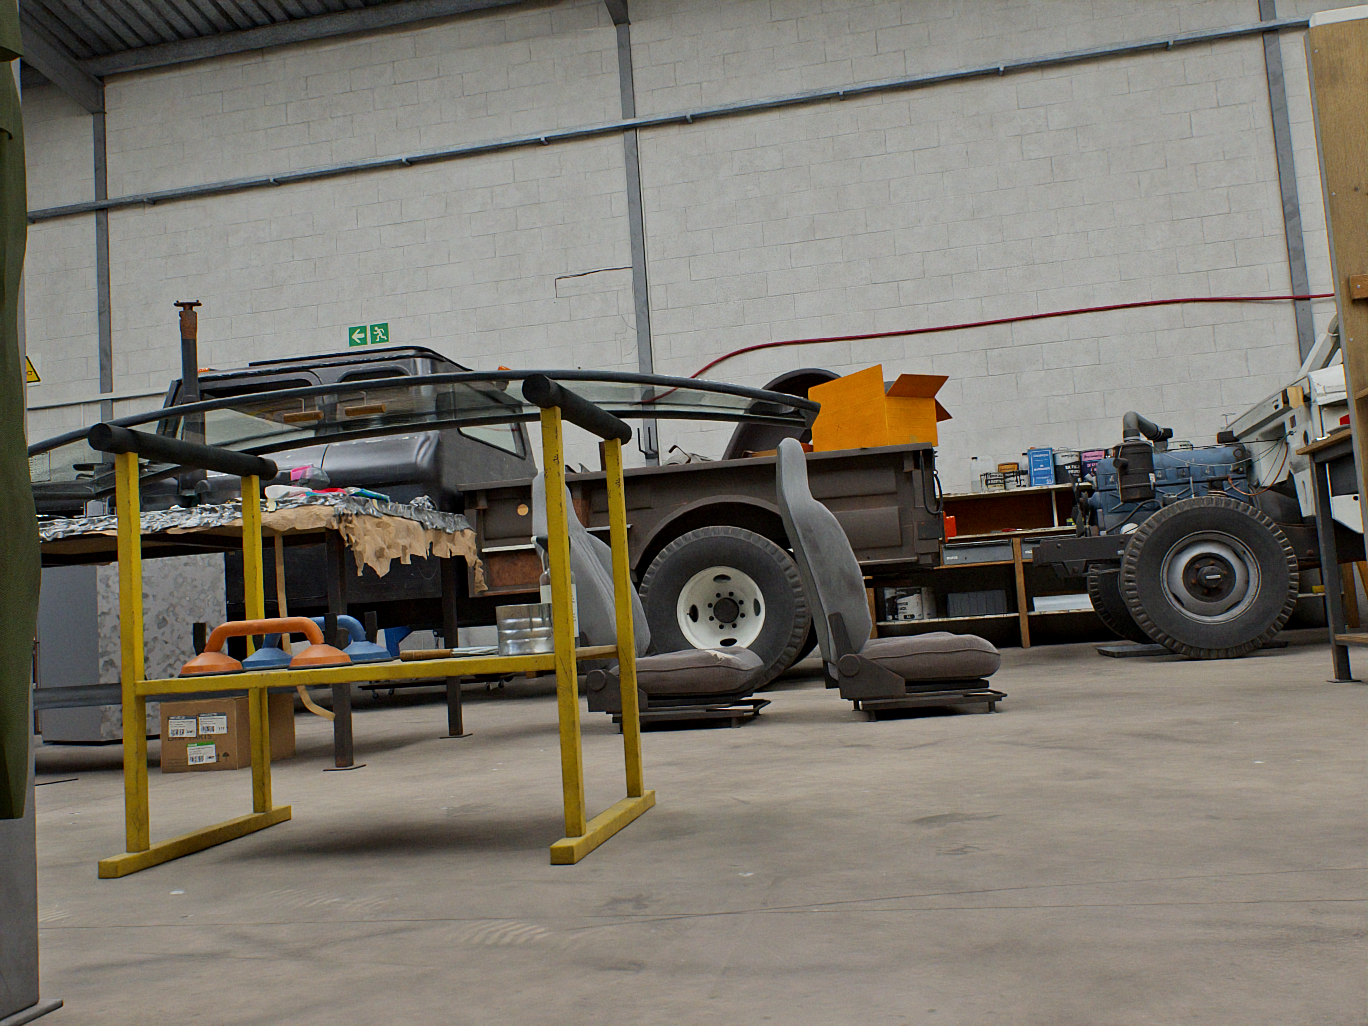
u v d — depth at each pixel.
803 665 7.945
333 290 10.065
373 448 6.073
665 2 9.665
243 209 10.291
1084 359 8.807
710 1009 1.131
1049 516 8.758
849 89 9.194
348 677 2.030
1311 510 5.833
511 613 2.049
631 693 2.339
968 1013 1.071
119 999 1.302
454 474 6.231
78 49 10.423
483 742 4.029
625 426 2.417
